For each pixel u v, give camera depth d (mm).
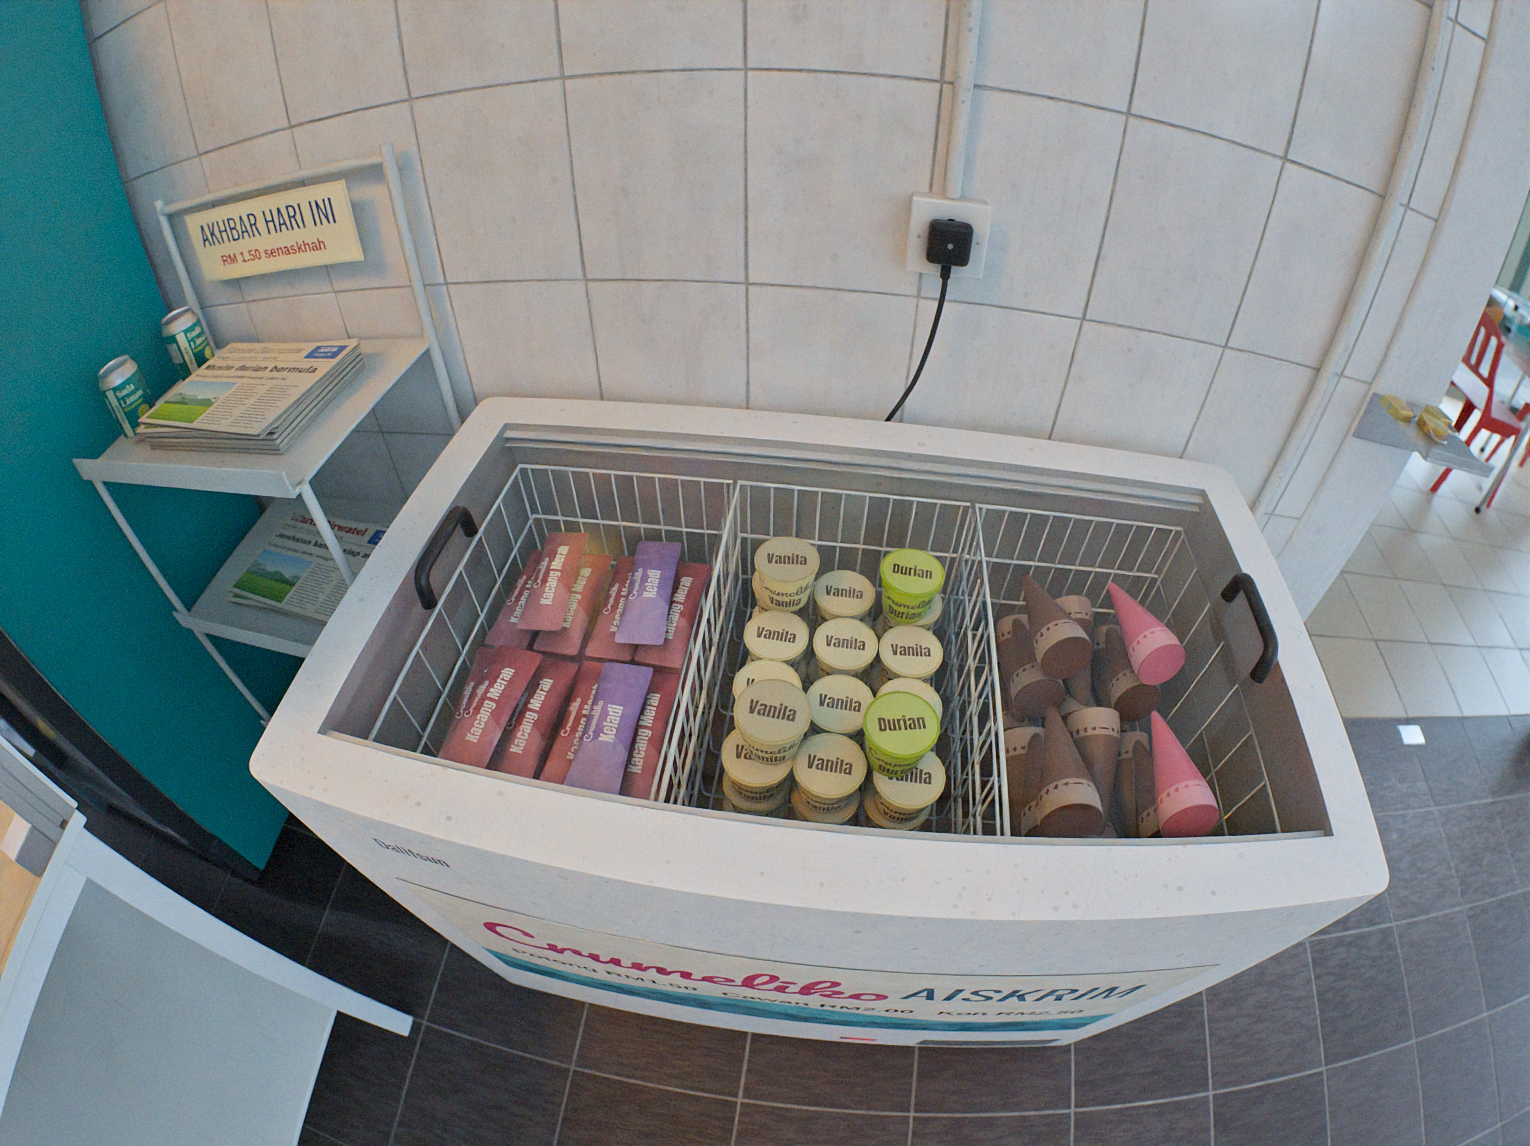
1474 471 594
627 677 741
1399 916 1044
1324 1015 932
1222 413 801
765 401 906
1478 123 425
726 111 651
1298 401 761
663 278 800
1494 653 1557
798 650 755
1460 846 1124
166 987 783
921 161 662
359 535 1013
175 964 819
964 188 675
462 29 594
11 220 502
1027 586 812
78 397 699
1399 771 1316
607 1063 1001
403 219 738
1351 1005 930
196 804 982
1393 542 1961
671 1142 902
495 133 684
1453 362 640
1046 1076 960
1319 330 686
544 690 747
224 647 1079
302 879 1191
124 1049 674
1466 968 895
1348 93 481
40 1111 513
